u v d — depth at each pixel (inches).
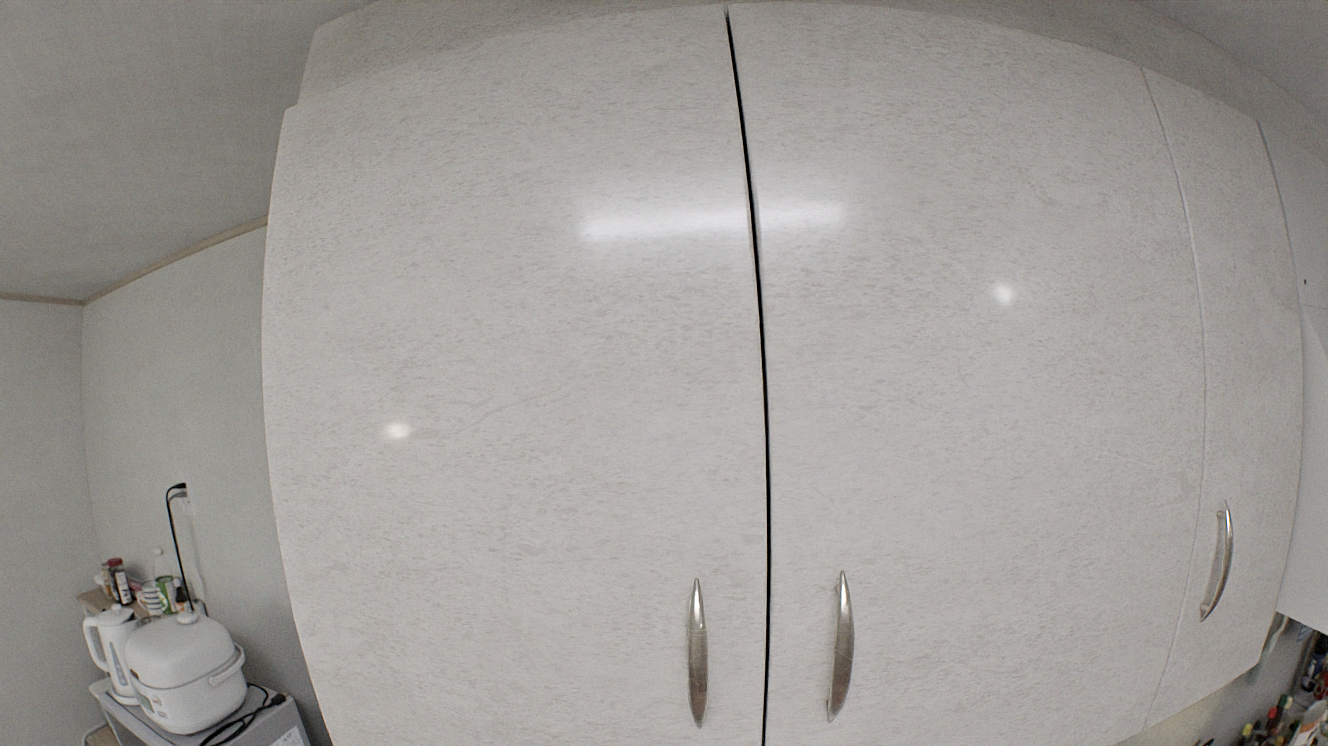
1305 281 9.64
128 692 22.96
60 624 34.04
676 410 14.20
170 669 22.36
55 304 38.91
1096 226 12.18
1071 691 12.54
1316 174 8.57
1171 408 11.86
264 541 38.83
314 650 16.31
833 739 13.80
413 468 15.32
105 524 44.42
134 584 40.70
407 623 15.59
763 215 13.73
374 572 15.69
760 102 13.61
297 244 15.83
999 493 12.99
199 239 38.38
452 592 15.29
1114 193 11.97
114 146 18.29
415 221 15.12
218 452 39.43
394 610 15.64
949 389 13.16
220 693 25.83
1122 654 12.19
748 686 14.13
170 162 23.29
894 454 13.43
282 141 15.96
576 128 14.35
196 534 40.53
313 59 16.63
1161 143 11.39
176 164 23.87
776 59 13.48
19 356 32.68
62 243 26.49
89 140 16.19
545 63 14.43
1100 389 12.38
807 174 13.52
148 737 20.15
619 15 14.07
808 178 13.52
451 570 15.26
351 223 15.47
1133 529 12.20
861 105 13.20
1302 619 8.01
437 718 15.62
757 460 13.95
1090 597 12.48
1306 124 8.78
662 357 14.21
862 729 13.67
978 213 12.84
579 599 14.72
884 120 13.13
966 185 12.85
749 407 13.94
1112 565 12.34
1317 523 8.43
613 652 14.64
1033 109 12.32
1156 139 11.42
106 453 43.58
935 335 13.18
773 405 13.86
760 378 13.90
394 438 15.39
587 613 14.71
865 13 12.99
